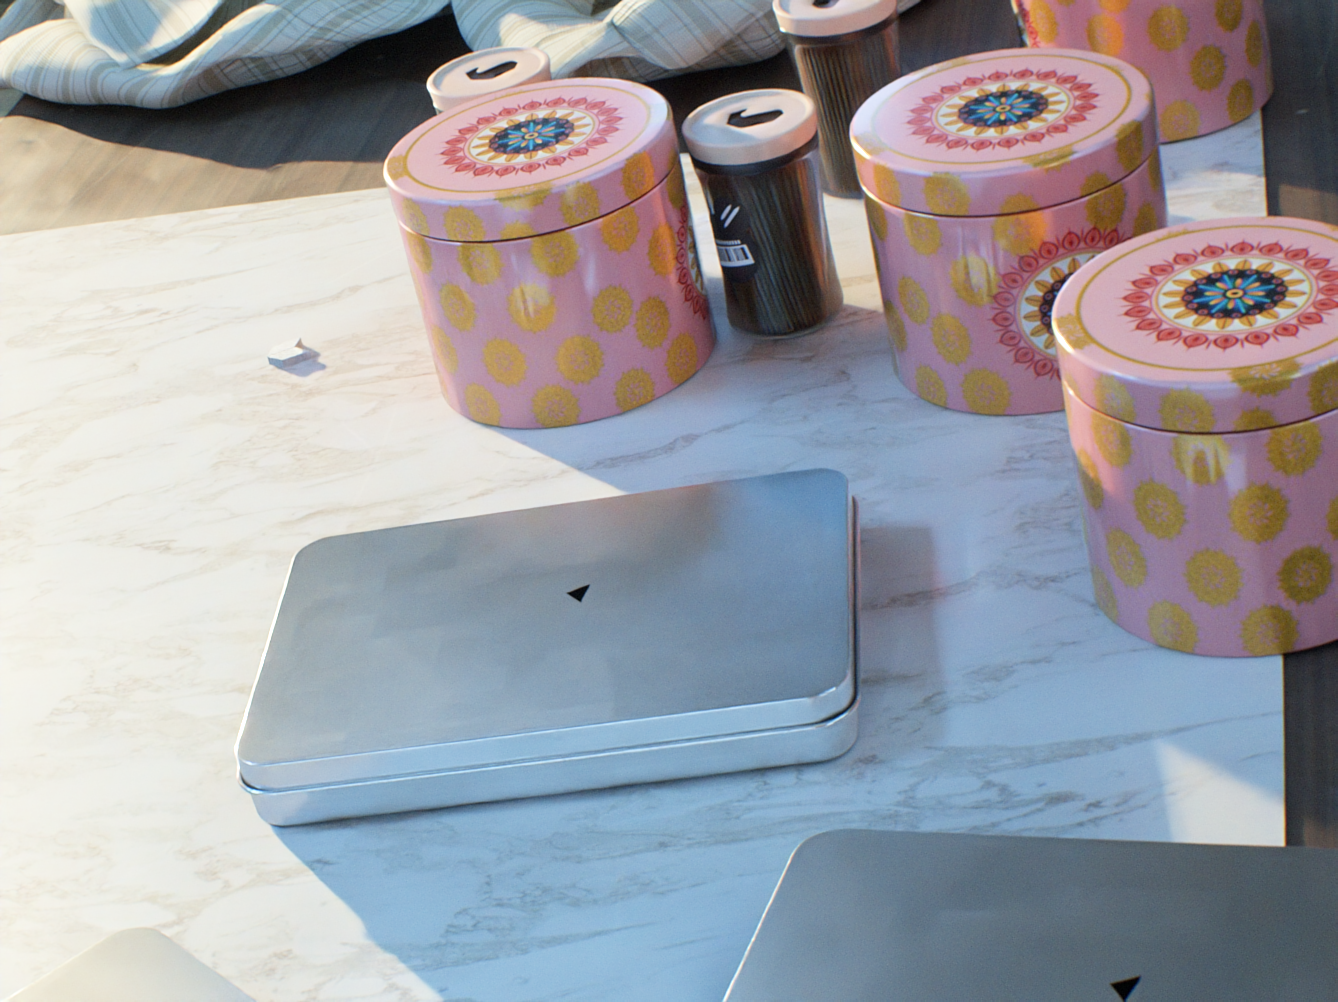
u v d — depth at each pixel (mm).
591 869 834
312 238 1282
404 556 965
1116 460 834
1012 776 822
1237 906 708
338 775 874
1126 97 979
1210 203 1105
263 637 993
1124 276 865
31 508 1120
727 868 819
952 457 985
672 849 833
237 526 1066
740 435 1034
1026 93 1001
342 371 1157
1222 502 816
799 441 1020
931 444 996
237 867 878
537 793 869
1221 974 688
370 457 1088
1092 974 701
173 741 949
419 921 833
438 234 1048
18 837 921
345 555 975
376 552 972
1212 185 1118
